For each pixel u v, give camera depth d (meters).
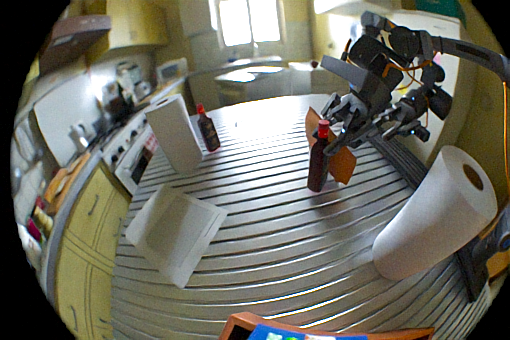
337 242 0.282
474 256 0.097
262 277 0.248
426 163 0.741
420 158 0.785
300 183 0.410
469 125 0.542
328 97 0.880
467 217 0.064
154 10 0.955
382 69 0.201
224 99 1.547
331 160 0.363
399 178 0.378
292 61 2.261
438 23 0.237
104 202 0.432
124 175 0.593
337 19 1.254
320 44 1.855
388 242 0.200
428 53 0.116
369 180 0.397
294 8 1.627
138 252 0.274
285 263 0.265
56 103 0.255
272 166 0.469
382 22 0.260
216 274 0.253
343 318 0.168
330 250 0.272
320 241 0.290
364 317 0.164
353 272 0.239
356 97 0.255
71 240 0.188
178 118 0.391
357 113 0.247
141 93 1.154
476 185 0.079
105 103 0.849
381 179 0.385
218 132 0.660
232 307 0.204
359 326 0.147
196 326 0.167
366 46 0.204
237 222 0.341
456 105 0.449
